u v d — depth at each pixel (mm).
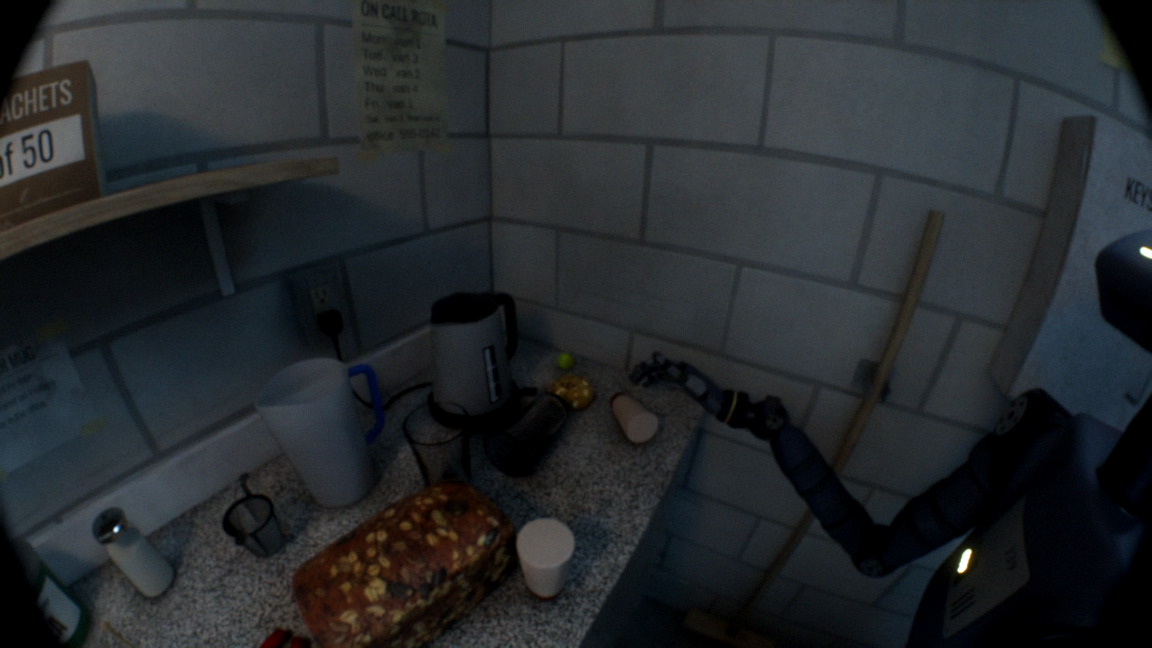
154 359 395
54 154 165
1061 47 272
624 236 789
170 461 418
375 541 348
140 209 230
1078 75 270
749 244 666
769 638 952
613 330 883
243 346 516
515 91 792
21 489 207
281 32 429
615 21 633
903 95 452
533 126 802
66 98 158
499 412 705
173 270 402
